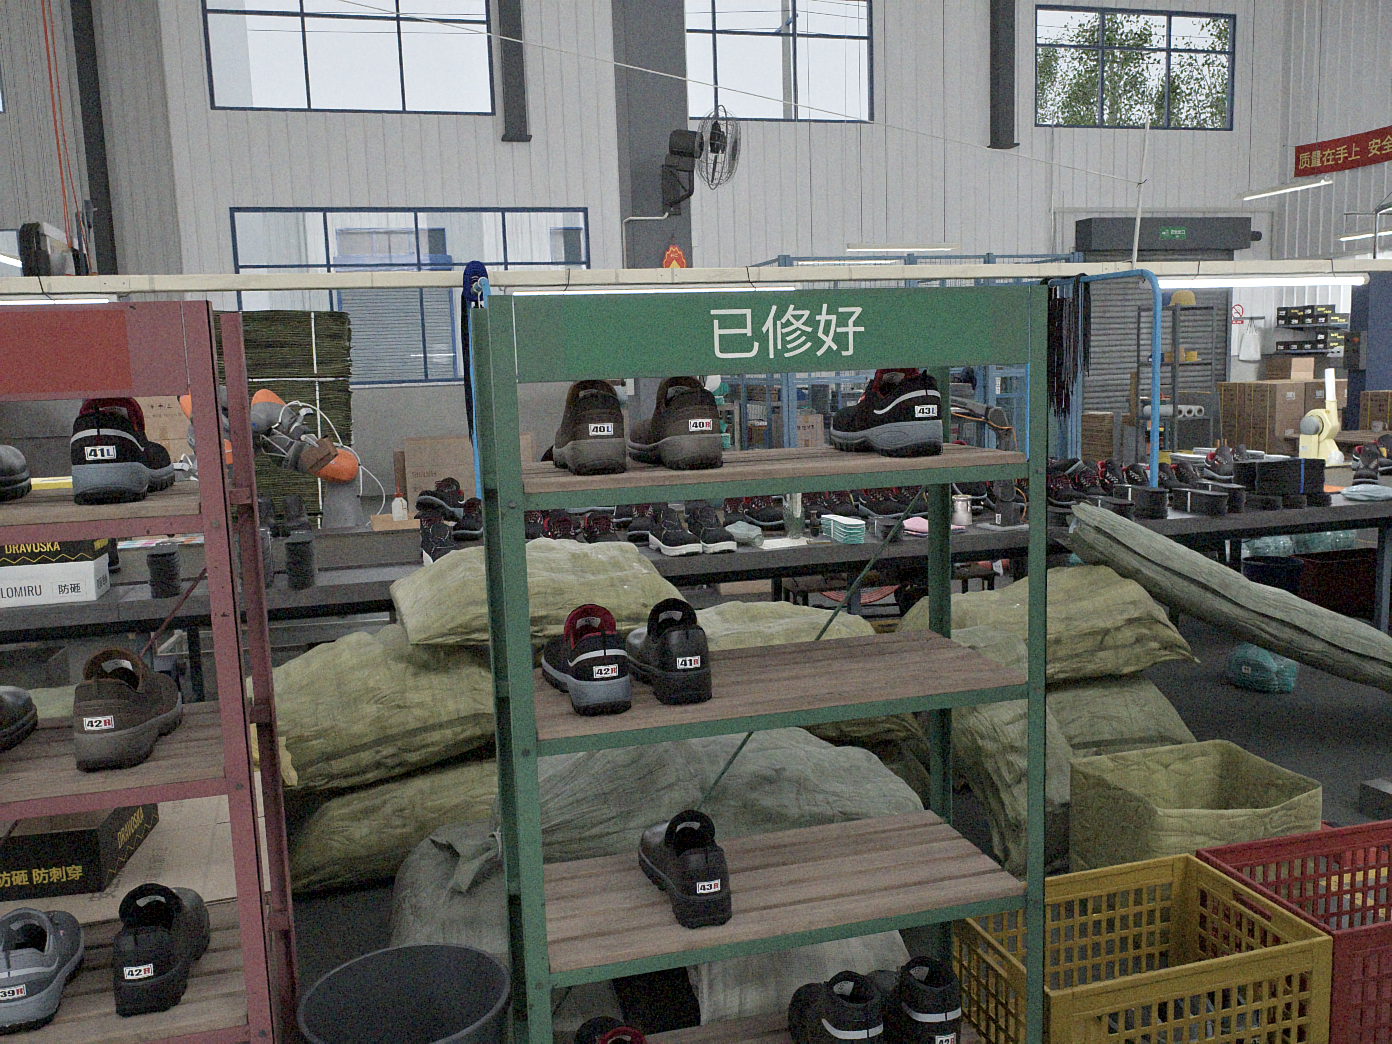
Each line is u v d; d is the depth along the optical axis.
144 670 1.638
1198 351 15.722
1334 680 4.795
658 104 6.608
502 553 1.634
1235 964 2.095
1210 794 3.085
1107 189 15.139
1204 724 4.298
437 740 3.064
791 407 10.424
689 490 1.689
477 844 2.405
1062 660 3.649
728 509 4.385
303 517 4.700
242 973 1.726
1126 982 2.032
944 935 2.303
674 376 1.658
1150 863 2.495
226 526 1.525
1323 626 3.808
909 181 14.411
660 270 4.555
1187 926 2.533
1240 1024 2.206
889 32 14.109
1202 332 15.717
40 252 7.739
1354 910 2.671
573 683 1.749
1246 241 15.346
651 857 1.980
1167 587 3.826
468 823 2.795
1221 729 4.236
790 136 13.945
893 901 1.883
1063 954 2.465
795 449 2.052
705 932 1.802
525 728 1.663
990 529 4.256
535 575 3.138
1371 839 2.658
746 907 1.880
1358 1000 2.453
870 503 4.583
